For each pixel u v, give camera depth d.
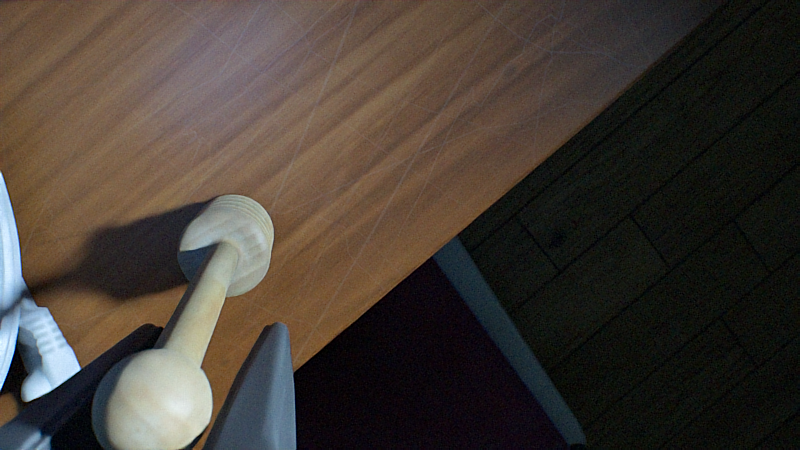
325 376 0.478
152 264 0.174
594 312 1.010
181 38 0.164
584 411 1.039
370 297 0.183
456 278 0.493
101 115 0.165
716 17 0.948
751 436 1.087
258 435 0.070
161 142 0.168
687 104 0.966
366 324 0.474
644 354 1.034
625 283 1.007
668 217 0.996
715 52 0.957
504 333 0.507
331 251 0.179
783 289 1.043
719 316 1.042
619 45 0.179
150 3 0.162
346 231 0.179
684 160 0.982
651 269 1.008
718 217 1.006
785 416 1.088
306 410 0.482
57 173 0.167
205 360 0.181
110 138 0.167
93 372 0.084
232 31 0.166
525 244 0.975
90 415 0.080
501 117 0.178
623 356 1.030
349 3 0.168
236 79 0.168
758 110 0.982
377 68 0.172
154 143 0.168
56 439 0.073
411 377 0.485
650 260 1.005
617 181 0.975
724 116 0.977
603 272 0.999
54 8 0.160
